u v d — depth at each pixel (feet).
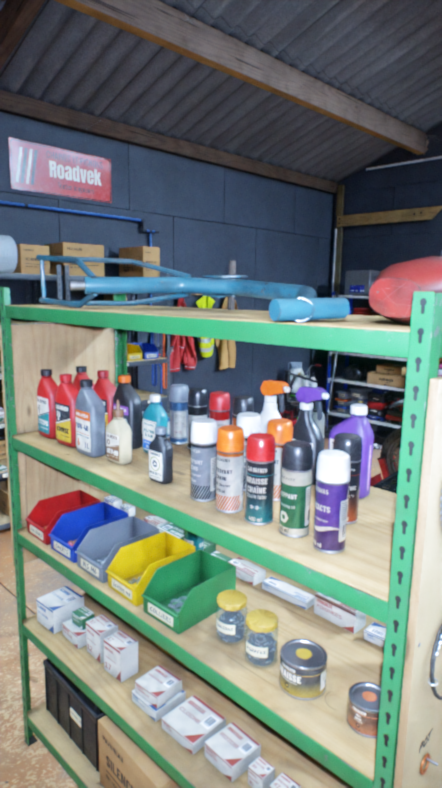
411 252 21.006
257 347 20.921
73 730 6.537
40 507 6.565
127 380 5.861
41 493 6.774
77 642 6.246
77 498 6.910
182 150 16.770
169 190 16.876
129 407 5.752
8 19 9.716
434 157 19.927
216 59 12.486
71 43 11.871
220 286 5.263
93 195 15.029
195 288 5.312
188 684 5.726
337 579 3.265
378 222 21.658
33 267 12.577
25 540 6.352
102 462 5.399
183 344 17.656
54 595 6.800
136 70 13.175
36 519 6.550
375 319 3.968
